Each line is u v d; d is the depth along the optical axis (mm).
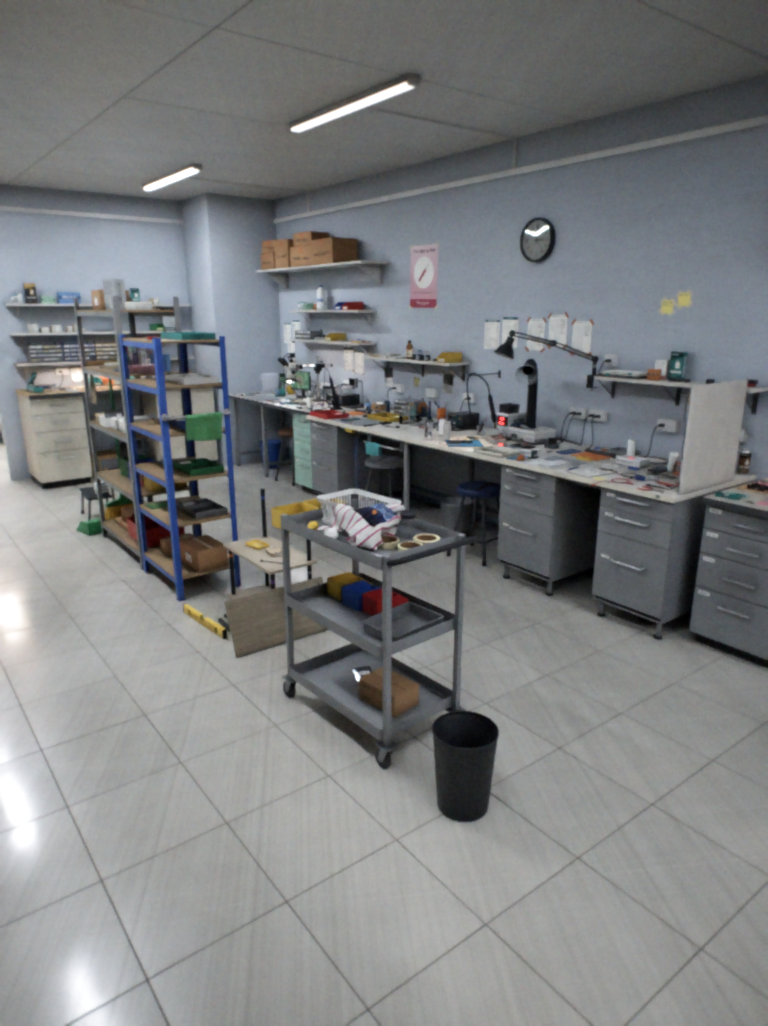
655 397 4176
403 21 2782
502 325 5045
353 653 3180
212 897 2009
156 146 4893
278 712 2935
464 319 5341
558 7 2654
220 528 5418
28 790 2458
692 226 3821
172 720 2878
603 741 2737
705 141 3688
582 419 4627
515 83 3539
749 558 3210
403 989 1737
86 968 1792
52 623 3772
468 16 2735
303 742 2731
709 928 1908
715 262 3756
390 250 5899
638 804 2388
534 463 4032
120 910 1966
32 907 1976
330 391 7027
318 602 2908
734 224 3644
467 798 2267
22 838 2234
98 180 6168
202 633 3654
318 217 6664
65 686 3139
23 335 6537
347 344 6338
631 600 3621
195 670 3278
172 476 3856
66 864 2129
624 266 4190
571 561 4154
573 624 3759
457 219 5218
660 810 2360
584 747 2699
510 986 1745
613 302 4291
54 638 3599
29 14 2715
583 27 2841
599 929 1905
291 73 3391
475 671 3268
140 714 2921
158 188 6571
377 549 2541
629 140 4026
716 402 3356
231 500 4110
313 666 3057
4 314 6576
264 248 7084
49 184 6361
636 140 3992
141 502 4390
